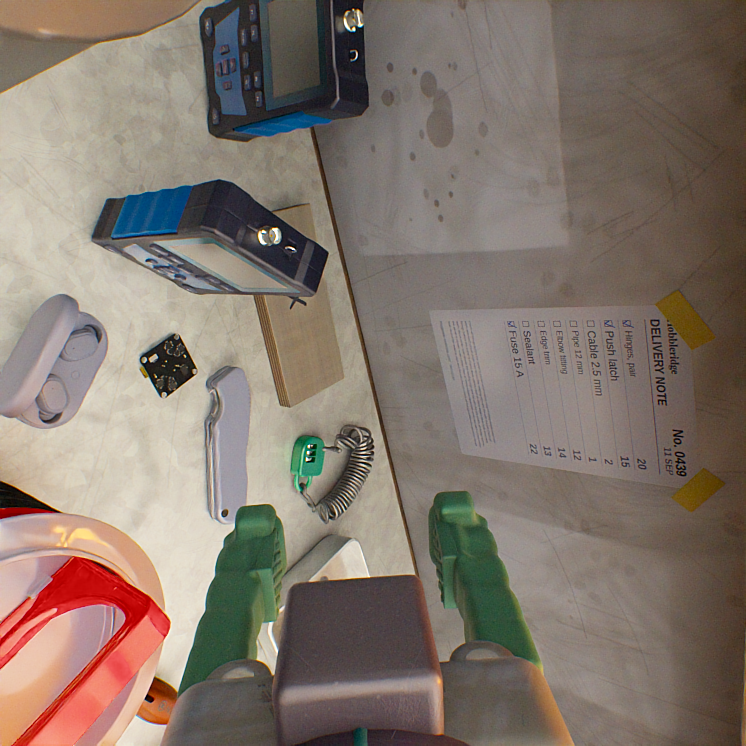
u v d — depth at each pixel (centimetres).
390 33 44.7
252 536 23.3
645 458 47.1
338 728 11.3
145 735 46.1
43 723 24.5
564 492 53.5
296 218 50.5
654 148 37.4
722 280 38.3
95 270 39.8
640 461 47.4
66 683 32.0
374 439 63.6
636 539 51.0
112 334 41.1
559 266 44.6
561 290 45.3
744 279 37.5
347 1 36.7
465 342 52.9
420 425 61.0
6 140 35.1
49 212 37.3
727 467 43.4
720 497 44.7
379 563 66.4
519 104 41.2
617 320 43.6
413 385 59.1
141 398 43.1
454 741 11.5
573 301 45.1
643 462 47.3
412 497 66.8
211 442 47.3
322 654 11.9
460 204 47.3
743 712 31.8
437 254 50.7
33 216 36.6
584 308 44.7
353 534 62.5
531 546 58.9
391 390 61.4
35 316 35.1
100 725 30.5
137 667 26.3
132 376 42.5
